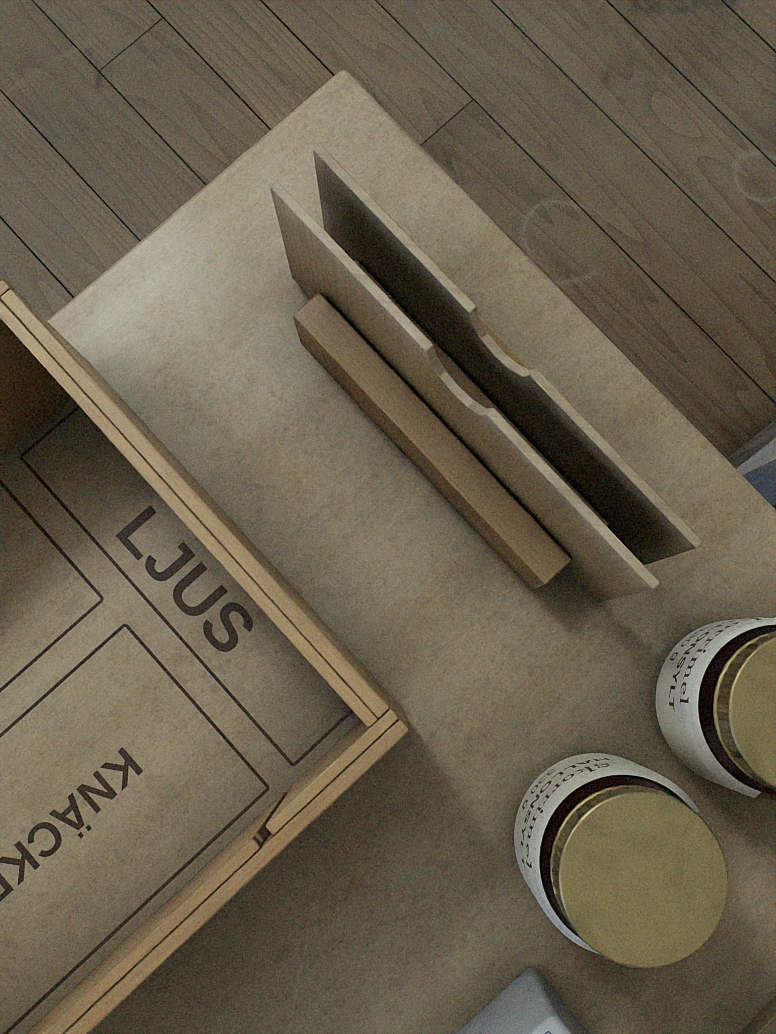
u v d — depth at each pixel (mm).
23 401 447
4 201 1406
